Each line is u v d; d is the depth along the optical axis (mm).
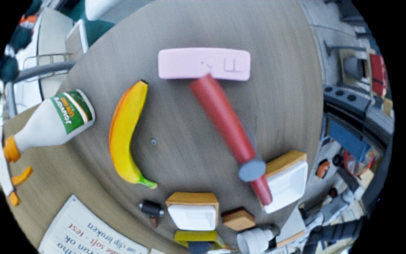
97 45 134
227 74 115
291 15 88
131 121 146
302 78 124
